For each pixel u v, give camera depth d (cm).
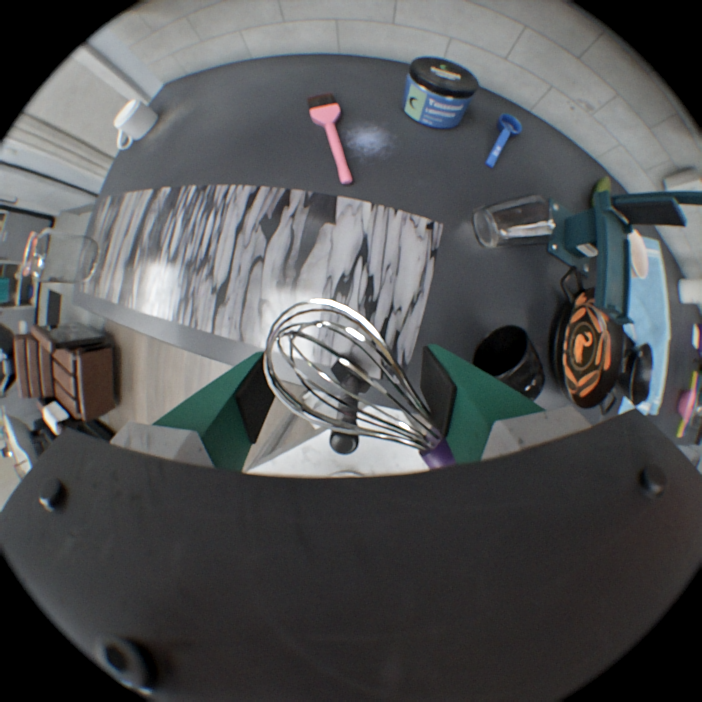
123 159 26.6
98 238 28.9
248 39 17.3
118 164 26.7
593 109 13.6
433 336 31.0
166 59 14.5
